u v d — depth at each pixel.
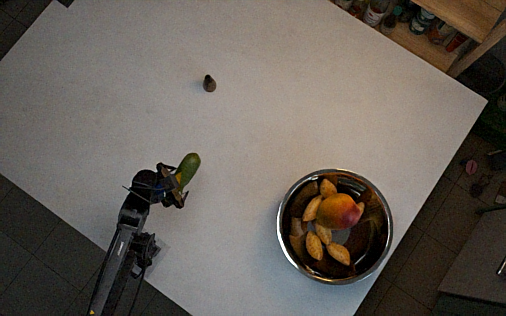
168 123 1.817
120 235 1.391
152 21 1.900
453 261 2.434
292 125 1.817
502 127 2.564
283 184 1.772
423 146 1.803
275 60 1.869
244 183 1.772
